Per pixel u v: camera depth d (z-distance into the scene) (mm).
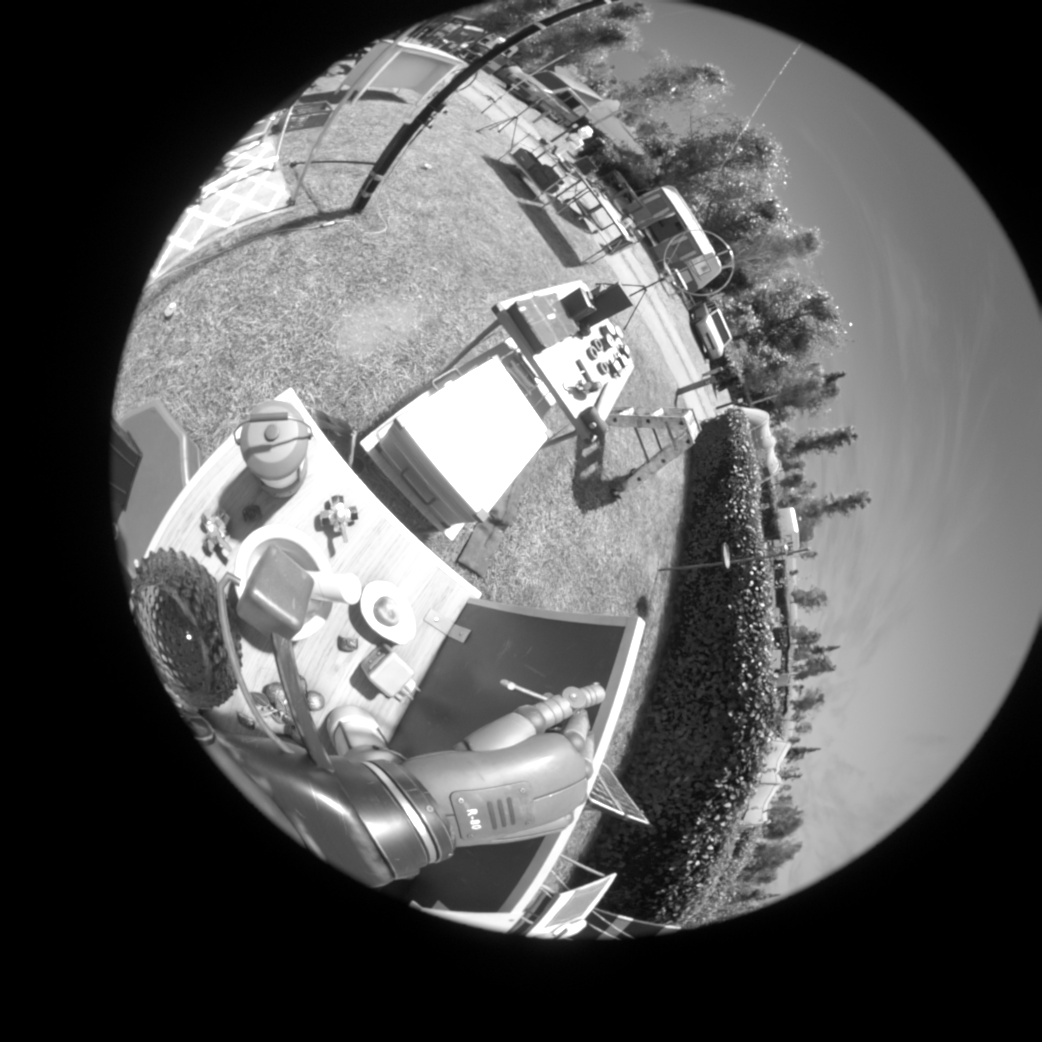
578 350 1036
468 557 1185
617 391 1216
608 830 973
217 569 133
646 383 3779
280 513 241
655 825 908
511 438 759
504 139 2563
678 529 3291
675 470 3810
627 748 1608
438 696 292
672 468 3735
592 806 613
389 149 587
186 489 107
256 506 204
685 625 2398
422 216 1298
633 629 260
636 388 3417
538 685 254
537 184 2473
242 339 482
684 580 2884
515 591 1350
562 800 78
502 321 756
